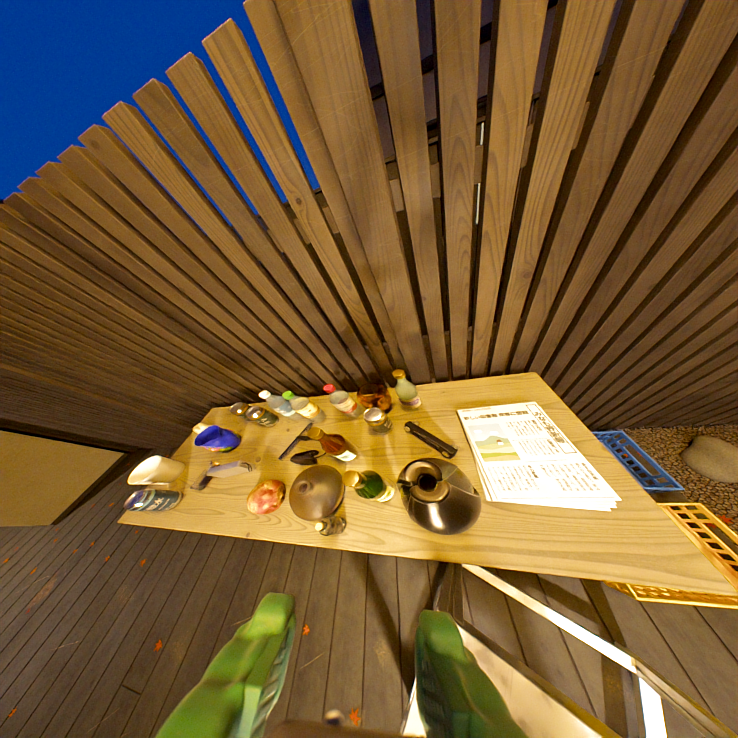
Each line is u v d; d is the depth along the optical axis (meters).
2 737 0.899
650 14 0.204
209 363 0.761
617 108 0.251
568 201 0.326
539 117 0.264
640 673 0.559
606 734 0.230
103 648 1.035
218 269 0.450
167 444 1.959
